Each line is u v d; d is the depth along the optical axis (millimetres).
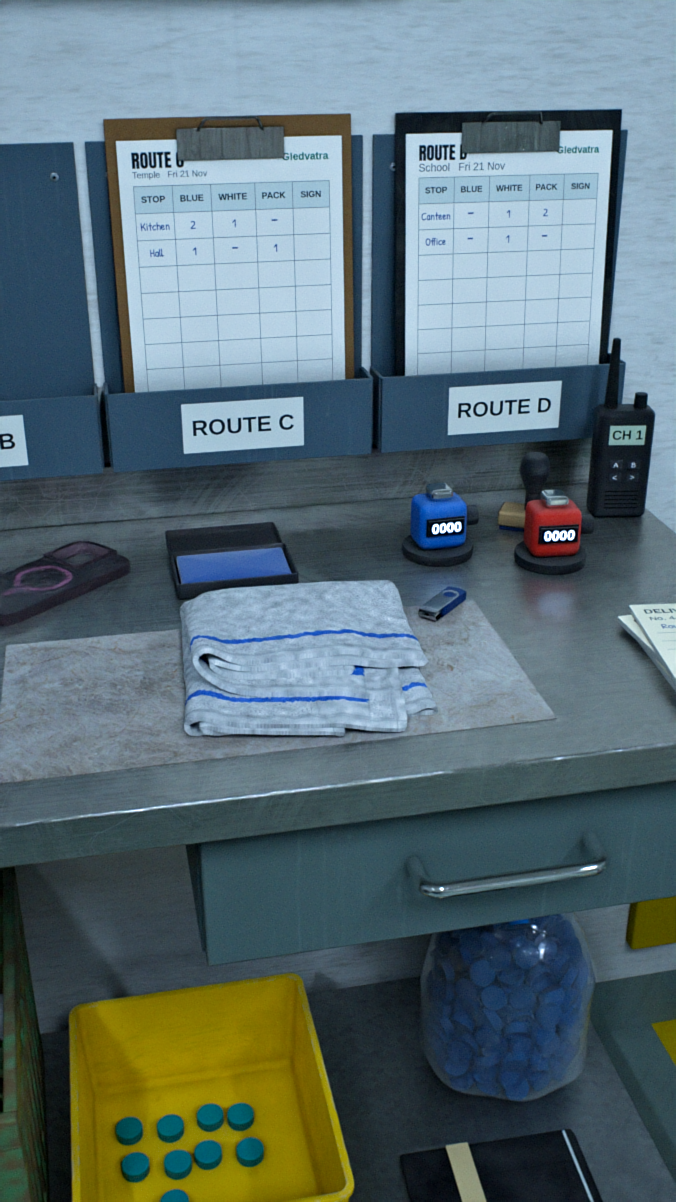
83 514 1237
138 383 1182
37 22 1052
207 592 1027
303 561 1157
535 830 917
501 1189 1295
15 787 822
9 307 1145
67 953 1488
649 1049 1717
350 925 919
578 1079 1438
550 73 1160
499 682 947
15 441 1154
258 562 1121
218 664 908
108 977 1518
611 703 919
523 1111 1396
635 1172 1321
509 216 1197
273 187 1141
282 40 1099
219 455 1202
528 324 1242
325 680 911
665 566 1144
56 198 1112
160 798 810
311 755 857
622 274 1262
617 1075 1443
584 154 1190
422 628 1029
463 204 1183
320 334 1201
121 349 1169
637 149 1209
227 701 887
